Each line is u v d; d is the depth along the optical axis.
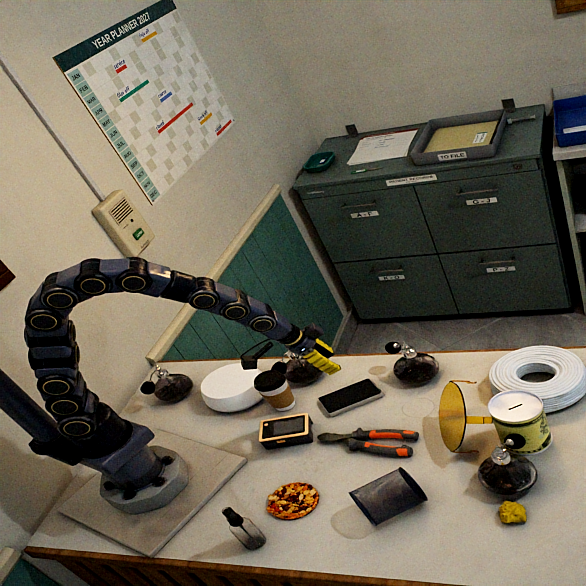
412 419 1.396
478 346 2.830
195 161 2.133
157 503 1.348
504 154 2.379
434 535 1.153
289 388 1.498
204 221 2.151
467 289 2.845
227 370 1.615
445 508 1.193
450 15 2.508
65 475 1.532
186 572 1.261
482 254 2.691
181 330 1.949
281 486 1.325
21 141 1.523
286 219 2.657
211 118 2.246
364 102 2.842
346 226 2.740
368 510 1.233
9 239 1.464
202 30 2.265
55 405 1.197
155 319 1.878
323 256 2.959
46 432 1.314
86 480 1.506
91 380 1.636
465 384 1.440
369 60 2.704
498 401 1.234
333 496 1.282
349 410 1.468
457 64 2.637
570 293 2.800
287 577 1.169
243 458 1.413
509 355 1.401
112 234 1.736
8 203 1.472
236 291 1.160
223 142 2.308
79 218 1.659
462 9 2.484
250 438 1.478
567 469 1.193
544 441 1.229
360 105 2.856
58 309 1.075
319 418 1.473
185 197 2.071
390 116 2.863
